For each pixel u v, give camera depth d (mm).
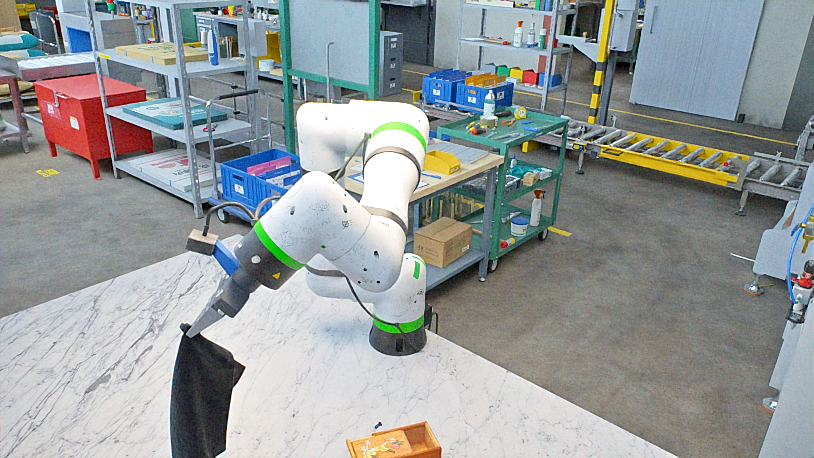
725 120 7561
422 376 1557
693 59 7599
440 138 3748
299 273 2015
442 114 6494
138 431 1356
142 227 4328
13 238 4115
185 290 1898
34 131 6294
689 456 2527
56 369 1539
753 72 7276
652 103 8073
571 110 7784
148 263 3860
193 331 1037
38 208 4567
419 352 1648
